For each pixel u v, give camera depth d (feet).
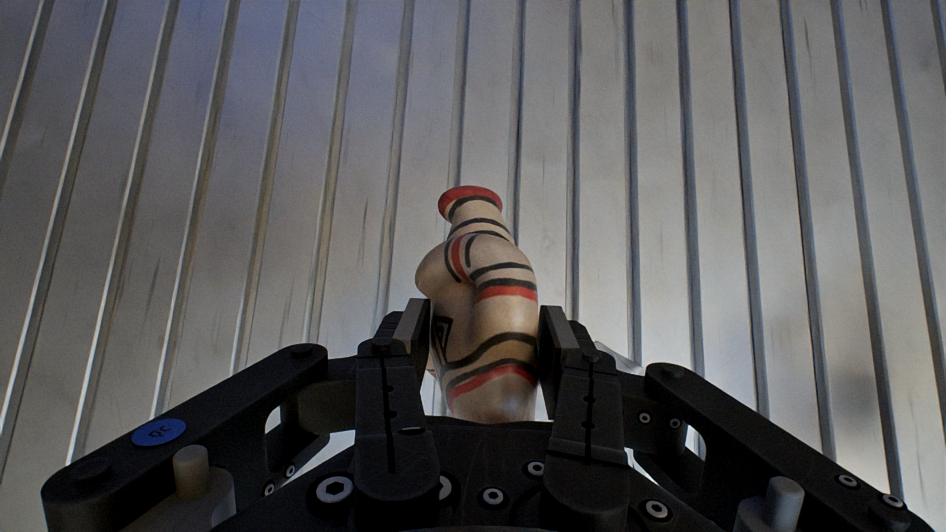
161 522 0.255
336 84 1.352
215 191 1.263
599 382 0.336
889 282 1.329
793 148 1.441
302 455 0.379
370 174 1.300
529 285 0.464
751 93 1.426
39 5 1.342
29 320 1.174
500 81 1.383
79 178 1.248
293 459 0.369
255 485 0.334
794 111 1.444
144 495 0.257
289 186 1.279
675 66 1.429
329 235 1.262
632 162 1.382
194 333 1.186
